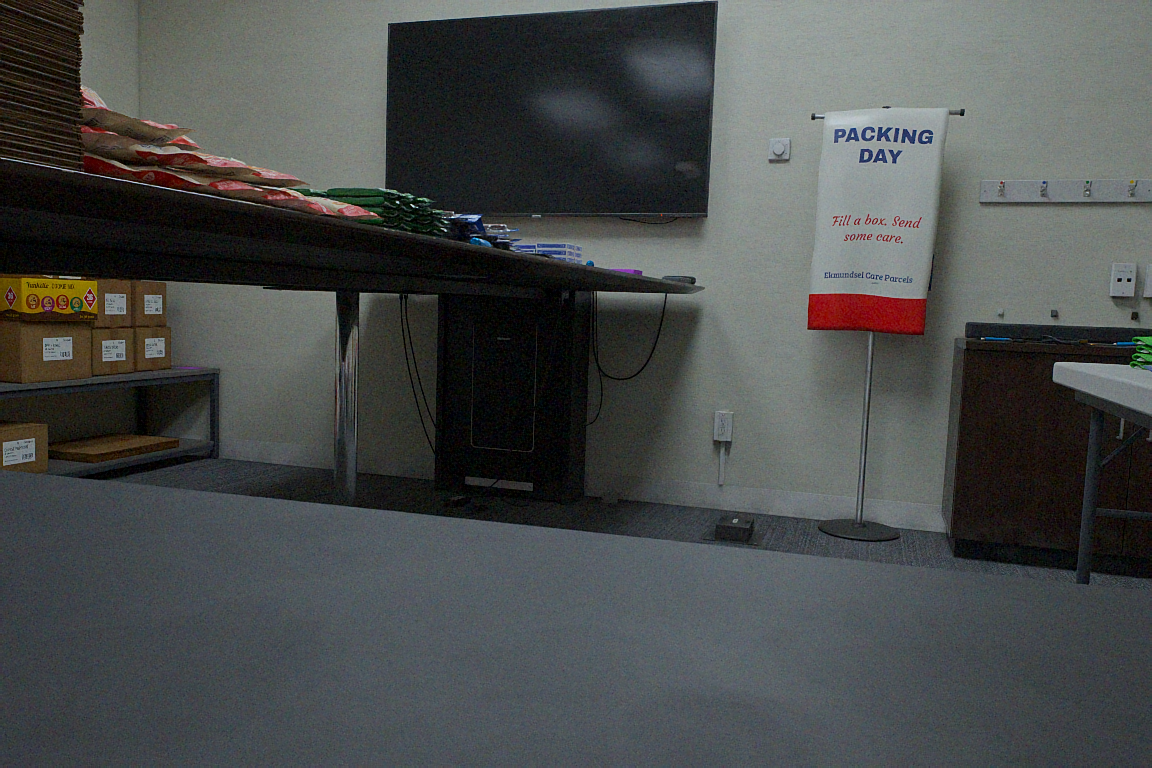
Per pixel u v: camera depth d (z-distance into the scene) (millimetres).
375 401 4217
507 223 3943
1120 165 3206
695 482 3773
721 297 3680
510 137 3825
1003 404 3002
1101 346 2890
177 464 4296
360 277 2199
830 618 200
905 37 3389
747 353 3665
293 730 139
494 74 3824
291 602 197
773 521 3561
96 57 4241
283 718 143
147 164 1108
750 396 3675
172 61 4418
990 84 3313
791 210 3567
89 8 4186
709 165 3574
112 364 3899
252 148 4316
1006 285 3350
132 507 278
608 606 202
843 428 3572
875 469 3546
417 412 4153
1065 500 2967
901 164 3256
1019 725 150
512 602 203
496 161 3853
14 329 3408
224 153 4367
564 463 3699
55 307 3507
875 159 3279
